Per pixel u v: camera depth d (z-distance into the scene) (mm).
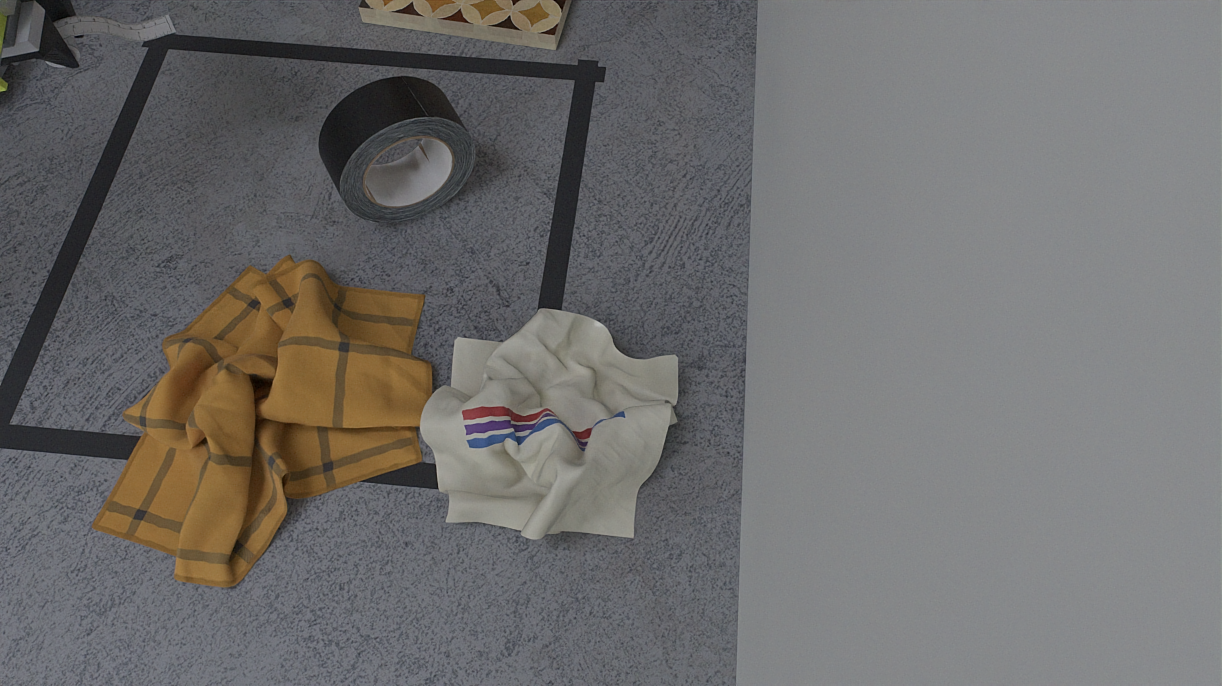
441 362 775
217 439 684
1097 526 146
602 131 892
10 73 933
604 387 755
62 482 728
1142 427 135
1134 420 138
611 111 904
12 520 714
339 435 743
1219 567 115
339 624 675
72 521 713
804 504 424
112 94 919
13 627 676
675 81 921
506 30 932
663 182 862
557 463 661
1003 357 192
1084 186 161
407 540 704
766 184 721
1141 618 132
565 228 838
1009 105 201
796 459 458
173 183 866
